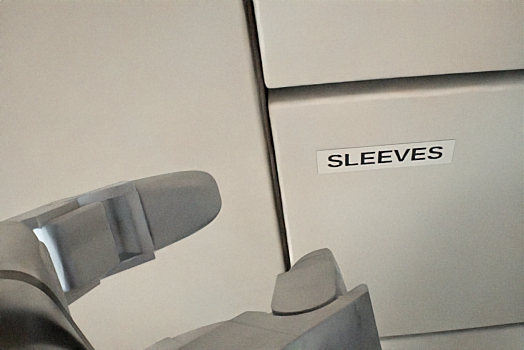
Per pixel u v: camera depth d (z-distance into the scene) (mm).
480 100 263
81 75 251
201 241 350
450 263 373
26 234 110
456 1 222
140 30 233
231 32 235
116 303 413
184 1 223
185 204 178
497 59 244
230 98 263
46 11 224
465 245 357
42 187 310
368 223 337
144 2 223
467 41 237
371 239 350
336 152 290
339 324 101
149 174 303
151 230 170
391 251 361
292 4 225
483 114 270
